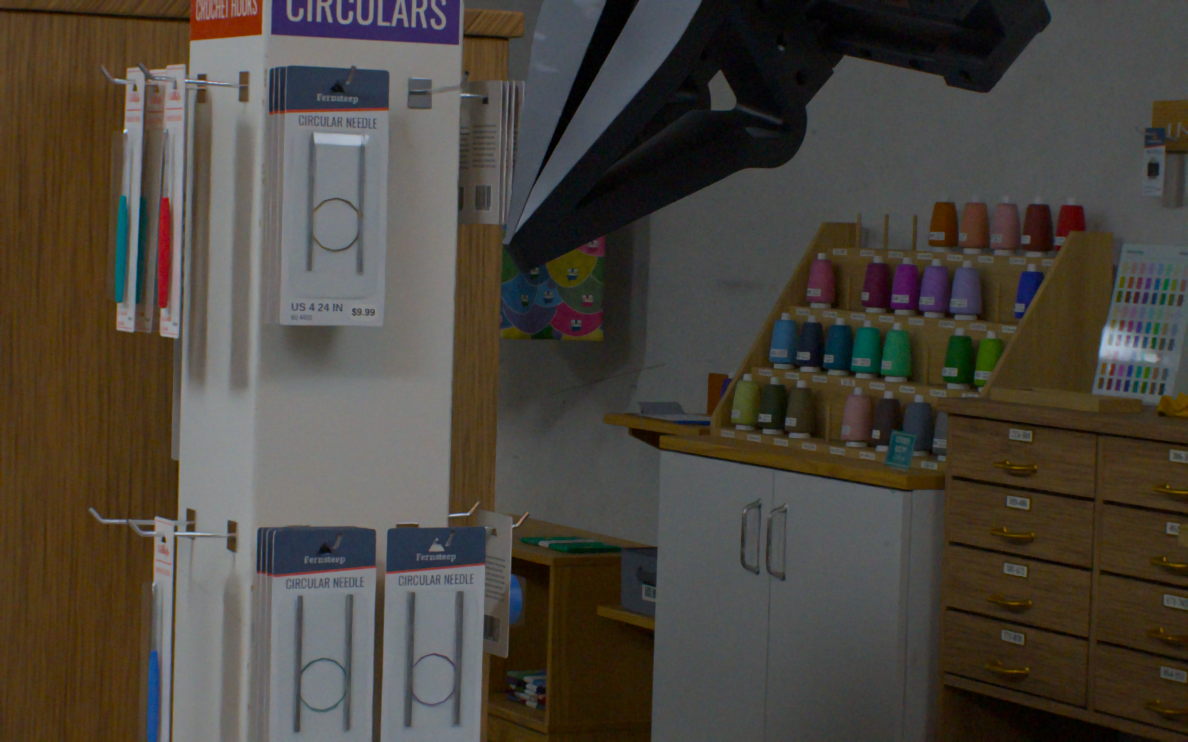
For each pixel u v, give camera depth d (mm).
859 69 6526
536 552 7052
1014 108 6041
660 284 7271
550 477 7760
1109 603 5103
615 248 7465
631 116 743
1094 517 5146
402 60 2554
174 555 2882
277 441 2526
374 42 2542
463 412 3003
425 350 2579
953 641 5495
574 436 7648
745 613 6028
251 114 2524
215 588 2591
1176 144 5574
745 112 779
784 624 5901
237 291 2550
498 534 2652
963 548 5471
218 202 2588
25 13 2788
